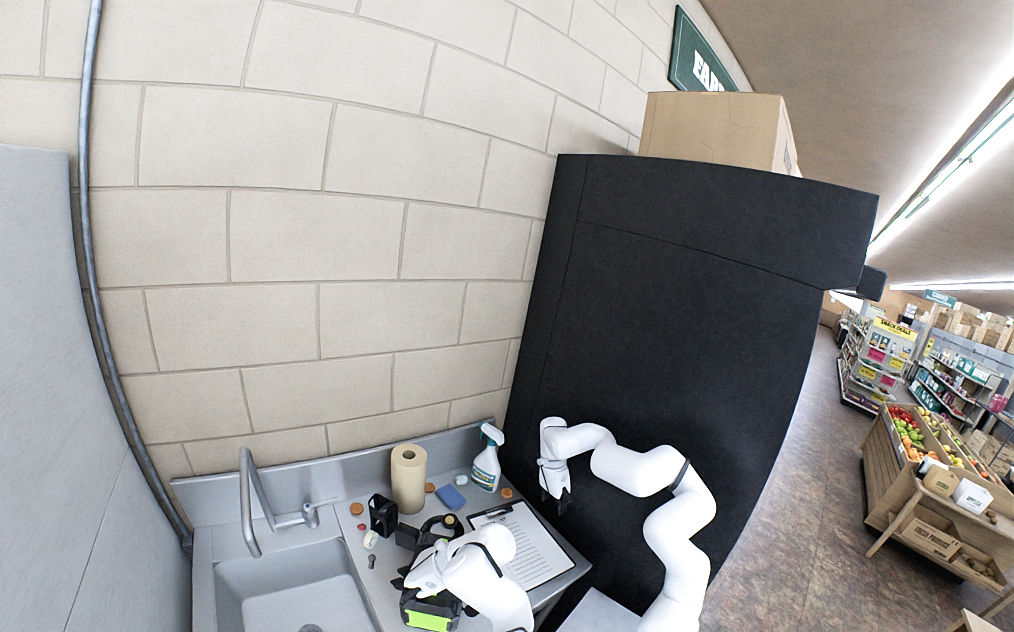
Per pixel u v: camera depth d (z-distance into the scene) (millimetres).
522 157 905
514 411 1206
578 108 959
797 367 499
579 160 912
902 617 863
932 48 600
